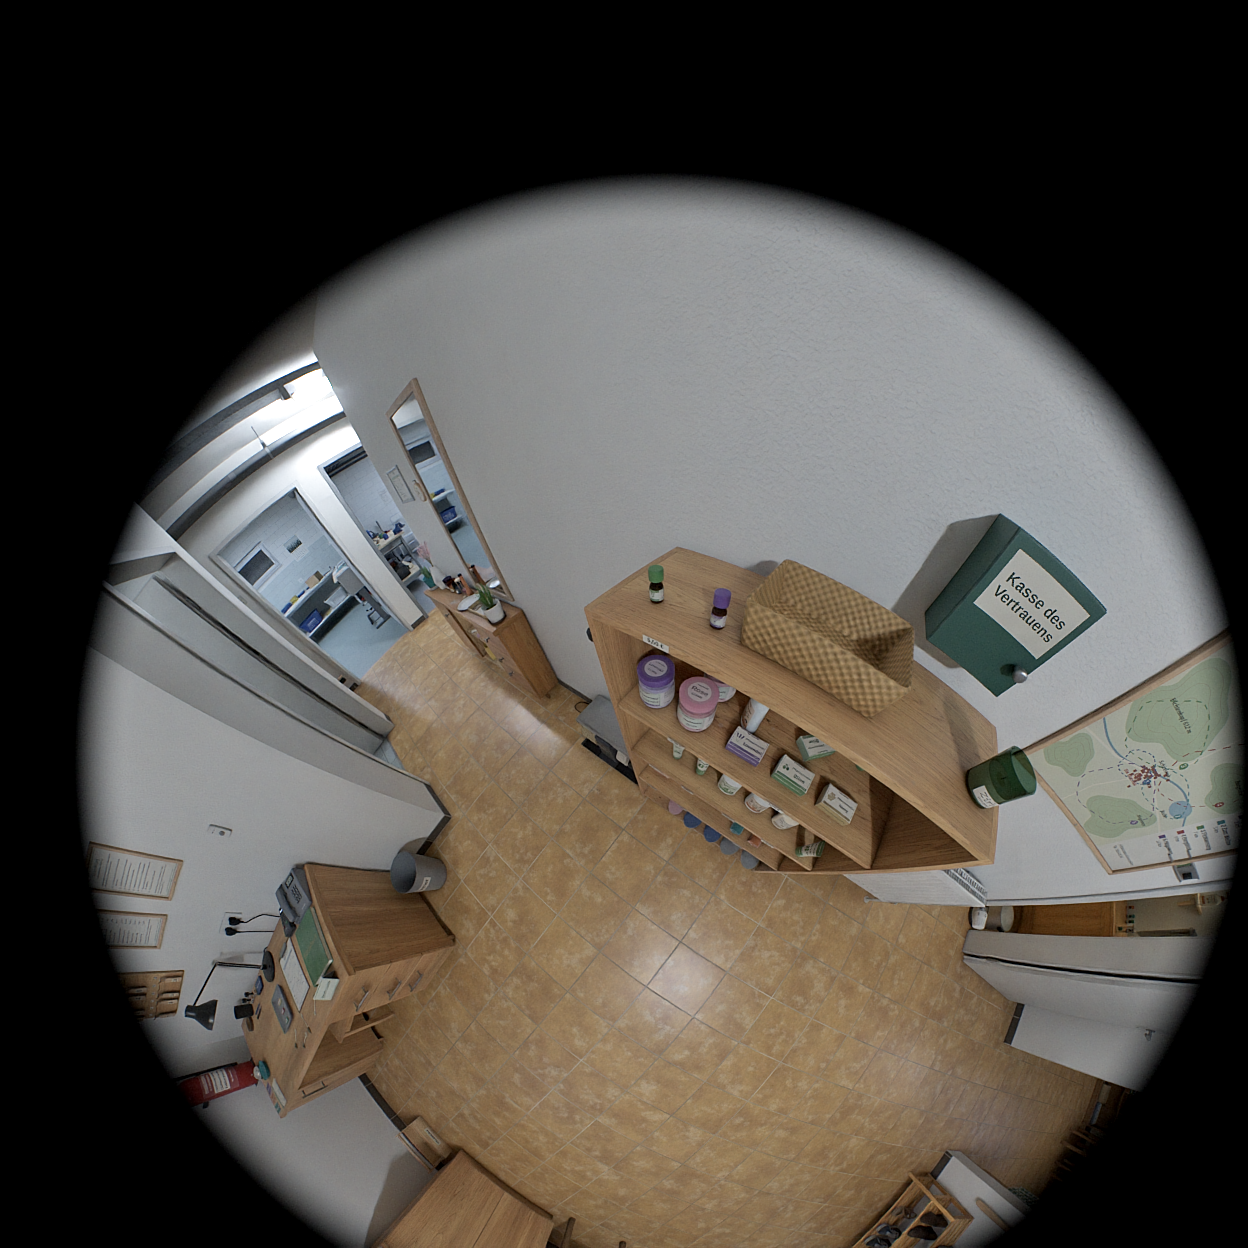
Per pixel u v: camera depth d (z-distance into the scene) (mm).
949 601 233
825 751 582
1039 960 491
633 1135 734
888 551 282
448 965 1131
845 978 1086
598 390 258
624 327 140
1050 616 120
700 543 486
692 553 488
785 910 1278
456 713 1852
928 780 277
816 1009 1030
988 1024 718
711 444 294
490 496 641
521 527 722
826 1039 943
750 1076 891
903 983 1014
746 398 203
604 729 1447
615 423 316
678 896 1334
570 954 1208
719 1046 986
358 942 644
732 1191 493
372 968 613
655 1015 1074
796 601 394
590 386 253
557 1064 932
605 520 553
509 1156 580
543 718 1797
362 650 2412
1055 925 661
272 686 772
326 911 602
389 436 465
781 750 618
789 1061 910
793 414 196
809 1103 765
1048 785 265
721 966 1176
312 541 1897
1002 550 128
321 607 2689
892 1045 848
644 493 441
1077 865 246
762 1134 699
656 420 288
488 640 1411
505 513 691
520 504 625
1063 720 197
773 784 585
